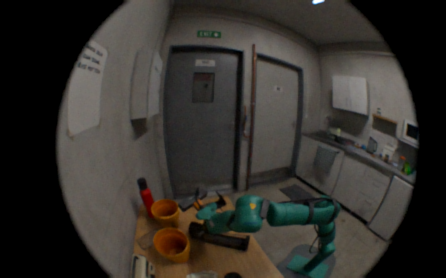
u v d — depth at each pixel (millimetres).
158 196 1262
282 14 1211
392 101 740
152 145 1311
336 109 2014
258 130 2102
